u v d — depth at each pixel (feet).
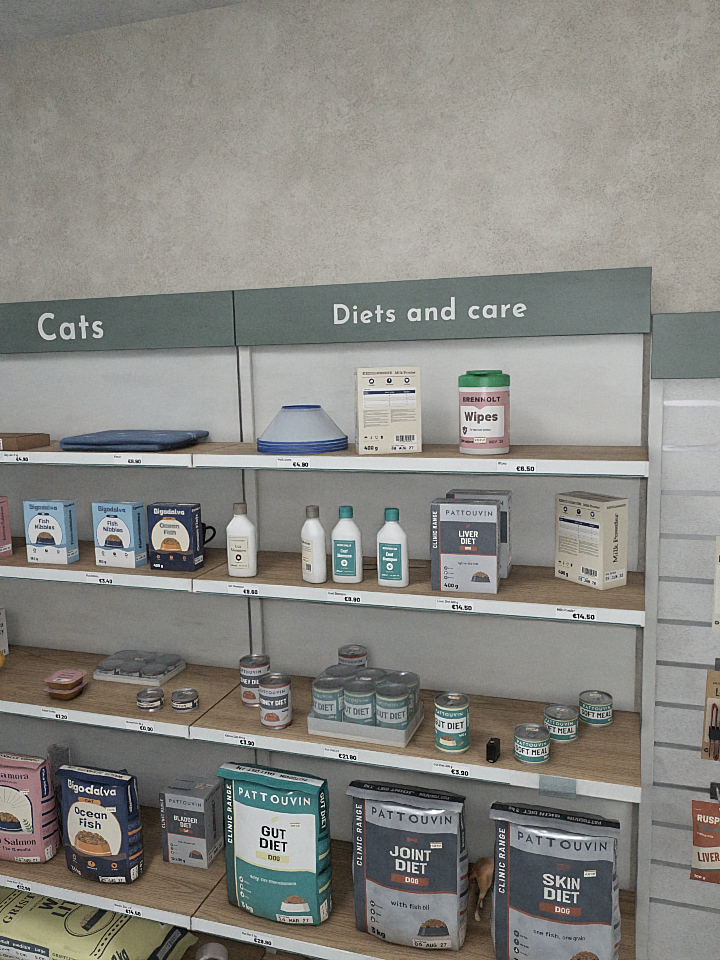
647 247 5.872
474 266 6.282
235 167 6.791
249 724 6.196
